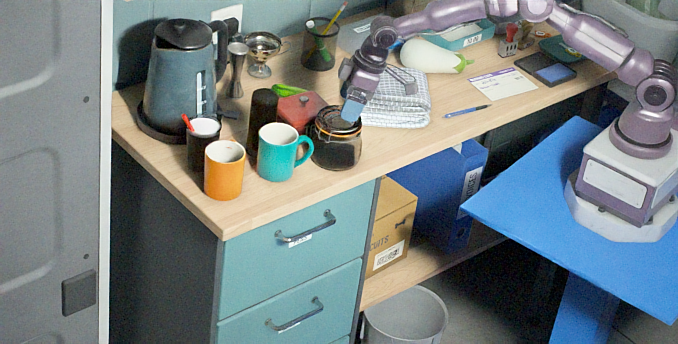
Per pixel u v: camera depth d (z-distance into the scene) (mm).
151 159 2664
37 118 2417
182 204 2626
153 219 2747
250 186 2630
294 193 2628
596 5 3403
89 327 2831
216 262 2596
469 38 3158
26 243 2583
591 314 2904
